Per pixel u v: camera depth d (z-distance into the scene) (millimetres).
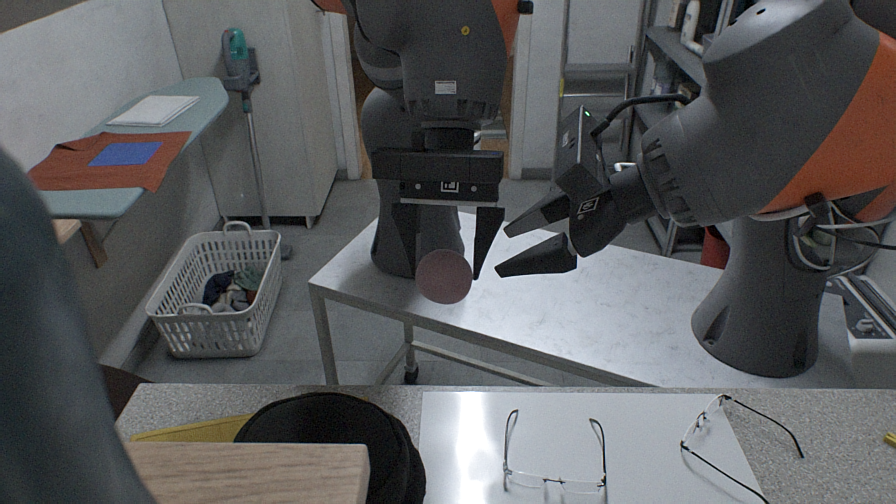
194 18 2454
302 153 2794
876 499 752
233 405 897
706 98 462
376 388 922
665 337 1212
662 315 1270
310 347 2300
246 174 2865
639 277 1386
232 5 2421
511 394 906
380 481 641
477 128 594
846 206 932
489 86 569
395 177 553
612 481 778
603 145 3354
